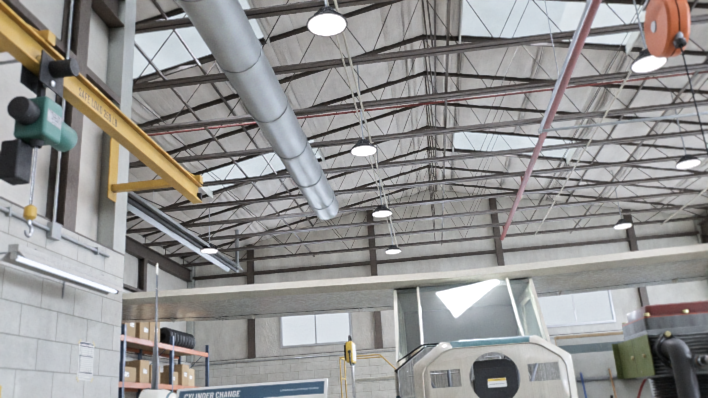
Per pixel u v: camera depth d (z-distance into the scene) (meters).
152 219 11.392
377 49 10.118
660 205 15.920
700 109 10.963
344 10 8.884
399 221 14.090
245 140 11.697
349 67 10.331
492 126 9.490
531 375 4.121
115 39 5.961
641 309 1.519
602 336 7.371
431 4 9.220
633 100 10.930
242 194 13.931
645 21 3.624
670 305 1.481
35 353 4.150
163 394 3.907
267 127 7.508
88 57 5.551
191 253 15.721
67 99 3.519
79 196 5.176
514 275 5.142
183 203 13.586
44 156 4.738
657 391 1.567
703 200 15.088
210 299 5.422
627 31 7.207
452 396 3.159
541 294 6.175
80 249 4.827
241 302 5.595
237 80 6.412
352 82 10.763
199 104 10.192
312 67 7.533
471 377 4.113
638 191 15.110
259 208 15.003
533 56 10.150
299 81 10.331
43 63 3.172
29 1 4.740
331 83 10.611
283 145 8.031
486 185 16.301
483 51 10.193
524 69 10.503
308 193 9.884
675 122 11.571
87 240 4.942
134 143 4.245
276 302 5.673
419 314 4.898
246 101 6.904
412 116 12.651
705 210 15.807
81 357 4.689
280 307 5.947
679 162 10.128
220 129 11.087
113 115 3.982
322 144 9.723
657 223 15.773
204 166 11.195
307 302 5.744
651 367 1.434
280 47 9.293
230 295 5.377
